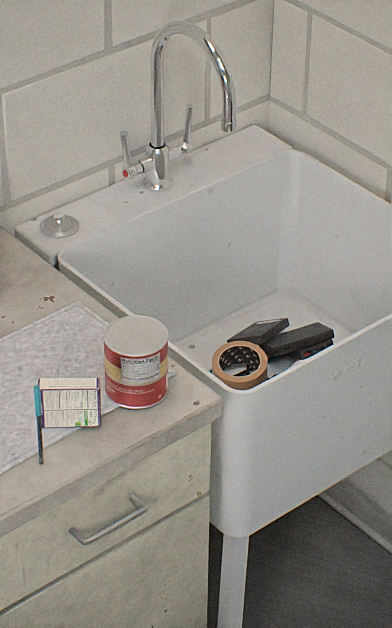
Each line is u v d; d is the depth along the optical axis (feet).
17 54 8.712
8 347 8.128
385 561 10.999
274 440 8.463
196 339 10.059
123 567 8.100
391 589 10.792
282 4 9.770
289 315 10.267
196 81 9.724
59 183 9.378
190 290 9.899
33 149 9.111
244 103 10.104
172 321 9.909
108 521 7.840
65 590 7.872
